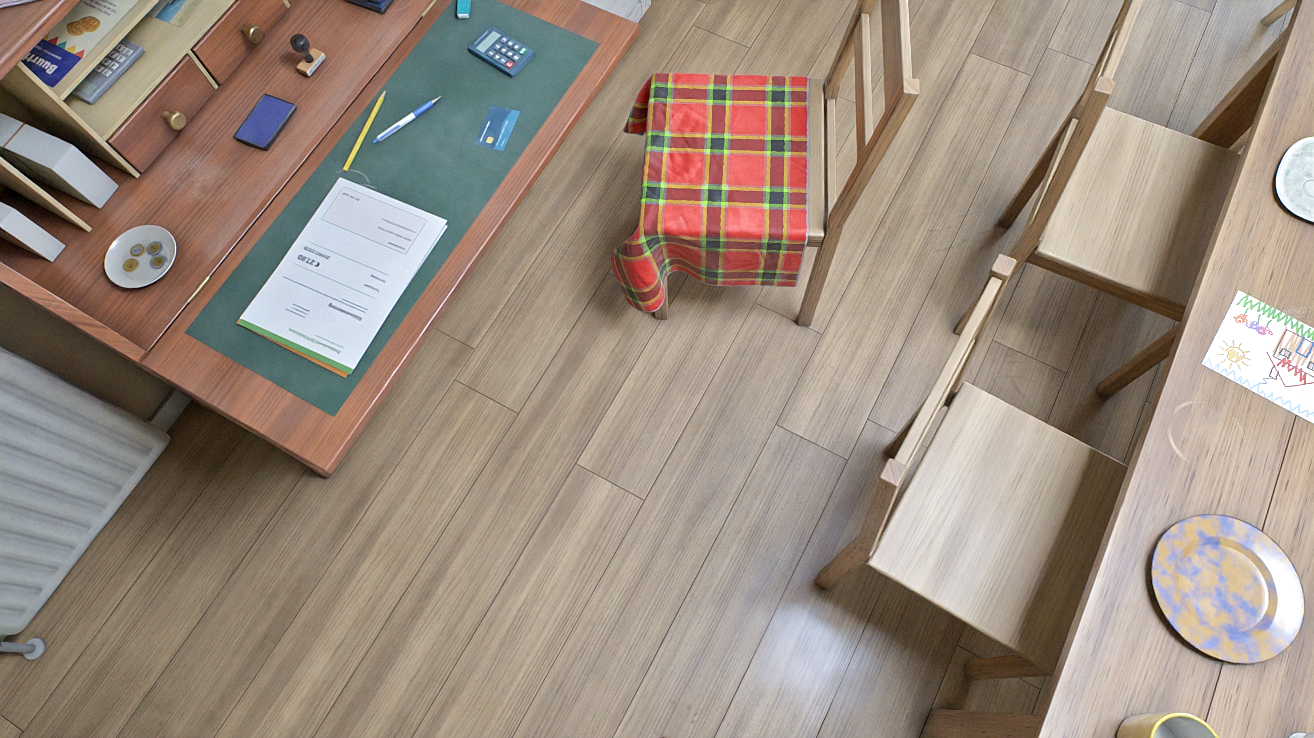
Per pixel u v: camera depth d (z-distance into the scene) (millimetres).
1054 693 1088
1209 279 1294
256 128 1436
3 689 1852
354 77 1482
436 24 1519
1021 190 2046
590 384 2068
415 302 1315
